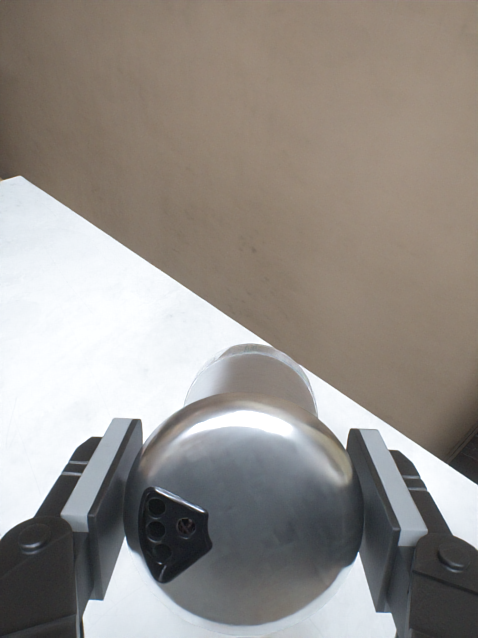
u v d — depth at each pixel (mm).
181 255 789
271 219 605
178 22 554
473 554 75
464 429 553
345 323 604
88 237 521
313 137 504
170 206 744
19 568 69
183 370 394
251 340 432
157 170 722
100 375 379
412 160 442
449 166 421
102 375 379
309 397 168
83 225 538
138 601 262
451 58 378
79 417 347
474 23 356
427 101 407
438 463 357
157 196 755
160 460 94
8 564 69
